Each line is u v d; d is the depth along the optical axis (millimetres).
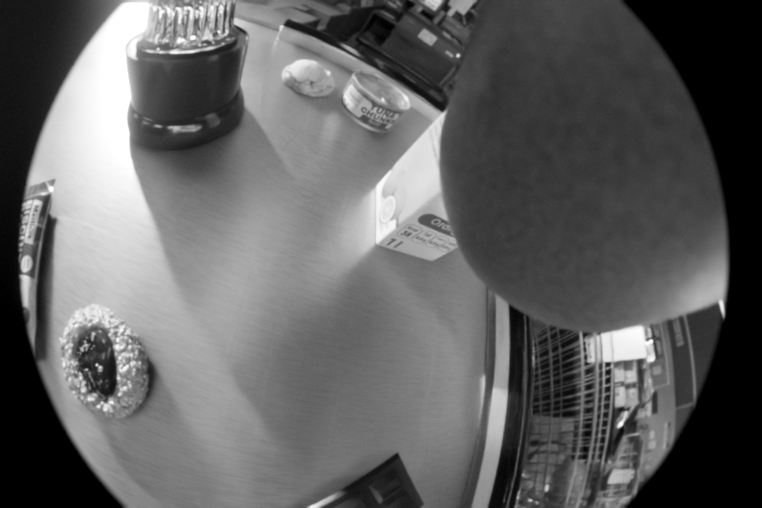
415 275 204
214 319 111
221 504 64
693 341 2453
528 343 210
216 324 111
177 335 96
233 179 149
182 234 117
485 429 176
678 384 2420
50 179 55
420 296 198
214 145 149
